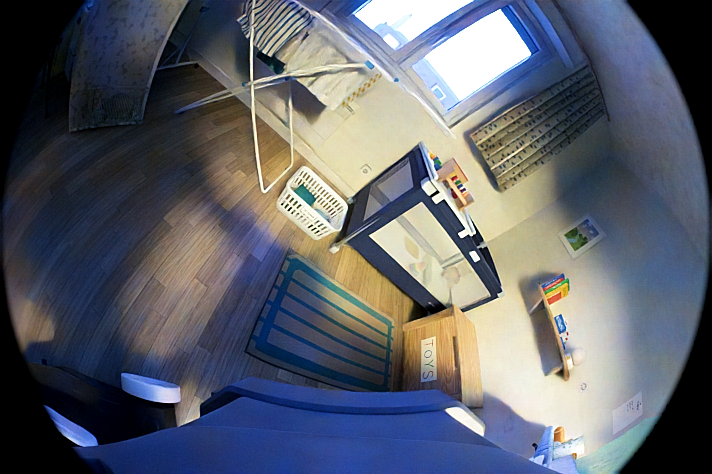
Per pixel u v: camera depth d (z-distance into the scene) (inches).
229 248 35.08
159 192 27.92
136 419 7.53
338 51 29.07
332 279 50.34
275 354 31.36
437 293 59.50
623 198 32.30
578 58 24.07
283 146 61.80
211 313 27.31
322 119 55.70
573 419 17.59
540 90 39.27
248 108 57.56
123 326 15.64
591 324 28.96
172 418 11.16
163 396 11.96
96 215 16.82
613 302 25.76
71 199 12.63
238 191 42.18
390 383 45.36
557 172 52.73
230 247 35.32
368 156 64.46
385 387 43.61
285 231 47.15
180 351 20.75
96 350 10.39
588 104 31.05
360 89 41.32
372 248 52.15
